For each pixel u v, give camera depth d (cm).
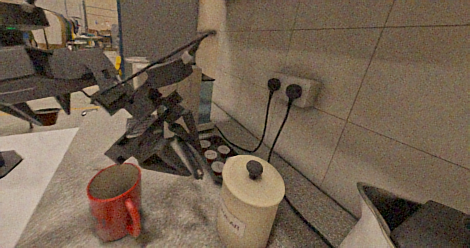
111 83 20.9
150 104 21.8
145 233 27.8
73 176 36.9
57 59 19.2
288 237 29.7
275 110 53.4
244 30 65.8
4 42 22.8
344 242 16.7
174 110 27.3
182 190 36.6
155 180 38.3
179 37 110.2
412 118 27.2
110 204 23.5
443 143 24.6
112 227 25.1
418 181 26.9
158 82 18.9
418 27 26.2
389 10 29.0
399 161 28.8
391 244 11.3
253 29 61.0
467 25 22.4
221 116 76.8
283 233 30.3
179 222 30.1
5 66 15.2
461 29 22.8
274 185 25.5
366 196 15.0
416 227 11.8
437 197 25.3
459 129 23.3
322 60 39.5
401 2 27.7
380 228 12.6
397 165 29.0
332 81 37.8
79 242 25.6
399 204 15.6
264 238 25.2
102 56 21.3
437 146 25.1
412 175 27.5
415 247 10.5
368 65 31.9
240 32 68.2
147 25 98.8
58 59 18.9
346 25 34.8
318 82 39.5
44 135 74.3
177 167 21.9
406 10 27.2
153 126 22.0
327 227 32.3
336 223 33.3
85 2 1190.9
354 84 34.1
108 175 29.3
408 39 27.2
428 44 25.4
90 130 54.5
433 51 25.0
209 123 59.7
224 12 78.9
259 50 58.7
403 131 28.2
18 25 20.4
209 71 99.5
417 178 27.0
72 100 277.6
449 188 24.3
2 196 46.6
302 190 40.4
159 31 103.1
